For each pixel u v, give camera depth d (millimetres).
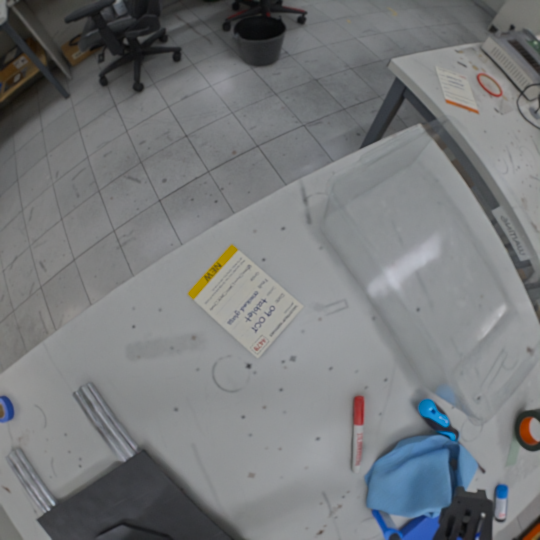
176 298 395
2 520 714
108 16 919
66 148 1327
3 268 1220
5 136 1372
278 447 363
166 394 374
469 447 355
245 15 1369
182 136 1317
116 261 1220
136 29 980
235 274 398
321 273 400
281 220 411
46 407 366
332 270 400
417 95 505
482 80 495
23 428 358
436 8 1575
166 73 1398
